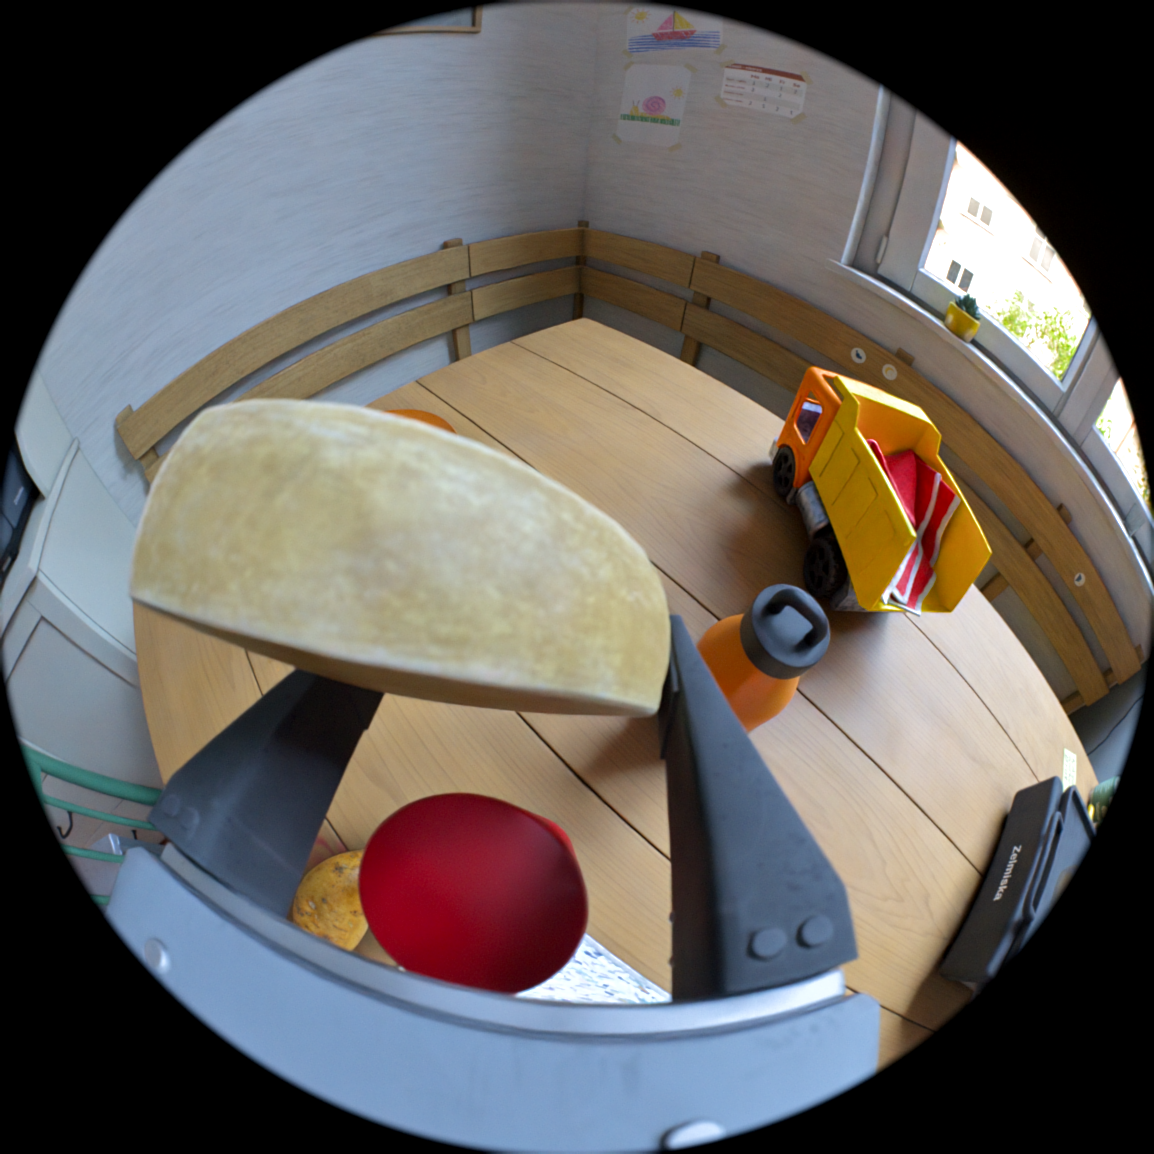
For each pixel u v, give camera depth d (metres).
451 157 0.575
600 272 1.034
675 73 0.392
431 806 0.081
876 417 0.298
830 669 0.325
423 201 0.642
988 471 0.542
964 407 0.551
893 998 0.129
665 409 0.515
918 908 0.185
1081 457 0.352
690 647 0.086
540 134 0.632
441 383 0.533
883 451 0.329
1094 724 0.339
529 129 0.602
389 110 0.369
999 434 0.502
